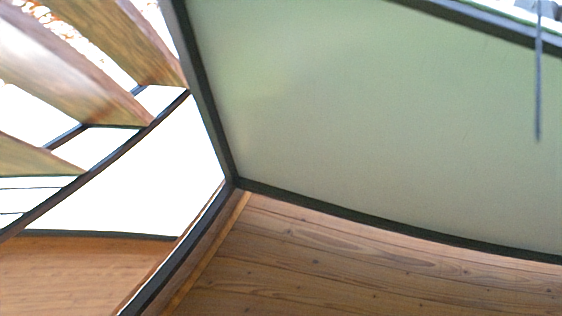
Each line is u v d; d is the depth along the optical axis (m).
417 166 1.280
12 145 1.130
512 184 1.340
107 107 1.350
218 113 1.129
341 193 1.444
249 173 1.385
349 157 1.262
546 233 1.617
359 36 0.908
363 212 1.547
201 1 0.832
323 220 1.591
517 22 0.869
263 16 0.865
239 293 1.266
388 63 0.967
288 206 1.561
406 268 1.602
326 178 1.370
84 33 1.389
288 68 0.984
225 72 0.999
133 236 6.569
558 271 1.886
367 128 1.149
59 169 1.241
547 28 0.890
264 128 1.174
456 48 0.932
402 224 1.587
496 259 1.810
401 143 1.194
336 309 1.362
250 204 1.491
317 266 1.443
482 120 1.108
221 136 1.183
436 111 1.086
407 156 1.241
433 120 1.113
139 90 1.596
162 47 1.475
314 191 1.449
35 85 1.260
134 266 6.575
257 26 0.886
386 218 1.573
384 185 1.378
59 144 1.366
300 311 1.305
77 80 1.243
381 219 1.561
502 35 0.855
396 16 0.869
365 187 1.397
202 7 0.844
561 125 1.118
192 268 1.202
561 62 0.958
